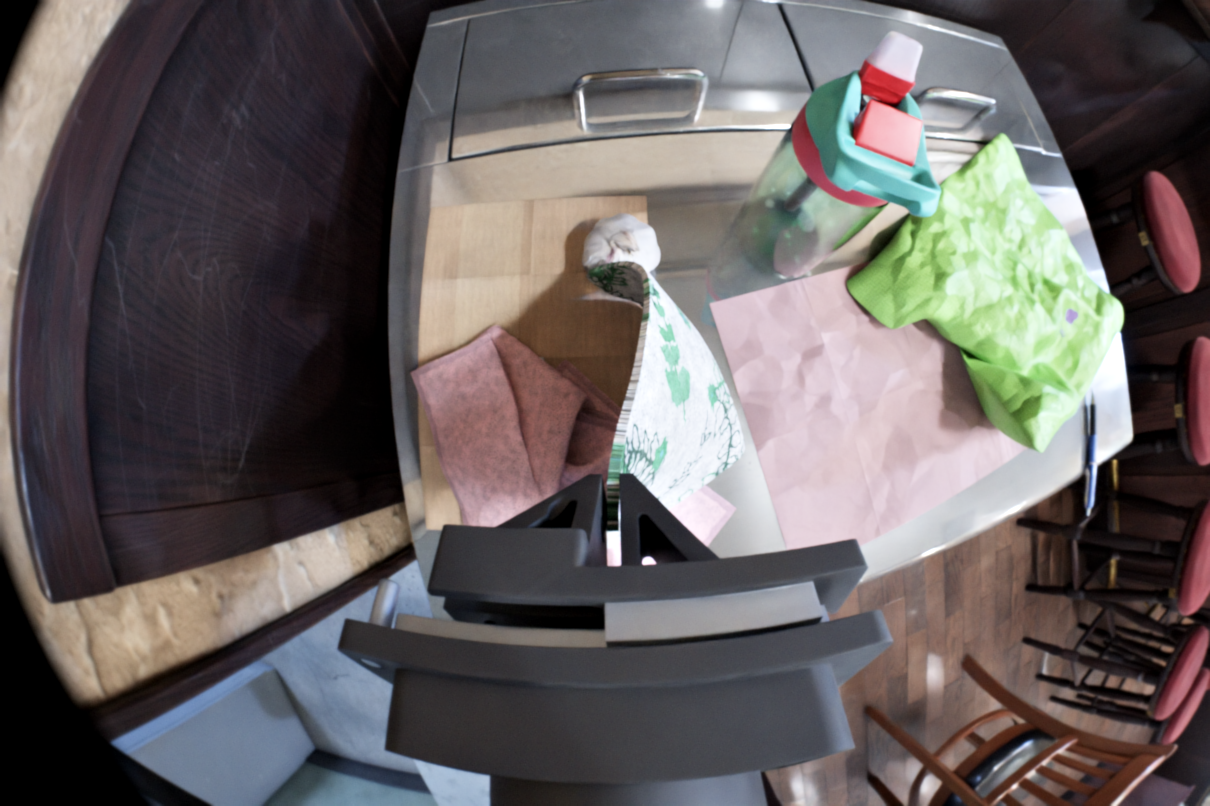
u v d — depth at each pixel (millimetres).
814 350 326
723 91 362
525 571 73
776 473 303
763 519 296
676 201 335
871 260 350
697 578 75
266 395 215
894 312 318
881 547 303
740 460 302
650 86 352
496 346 281
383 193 432
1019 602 1109
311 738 636
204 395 153
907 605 1063
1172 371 683
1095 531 868
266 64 195
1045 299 342
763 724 53
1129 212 759
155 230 114
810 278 337
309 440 258
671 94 353
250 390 199
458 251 298
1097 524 1158
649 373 173
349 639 52
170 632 67
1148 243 688
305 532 220
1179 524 785
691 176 341
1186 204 768
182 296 140
